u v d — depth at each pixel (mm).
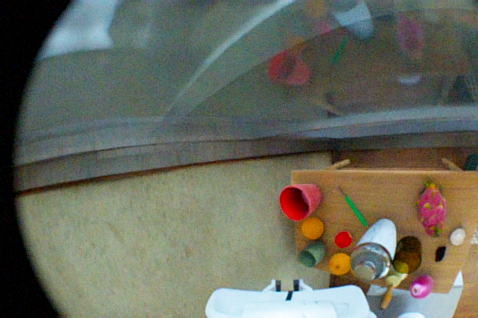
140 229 296
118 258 241
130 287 243
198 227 409
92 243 197
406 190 346
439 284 252
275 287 221
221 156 441
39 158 82
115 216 254
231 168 491
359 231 444
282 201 518
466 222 222
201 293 389
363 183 427
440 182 281
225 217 472
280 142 609
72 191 175
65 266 115
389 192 378
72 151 149
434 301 308
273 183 617
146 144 267
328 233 517
